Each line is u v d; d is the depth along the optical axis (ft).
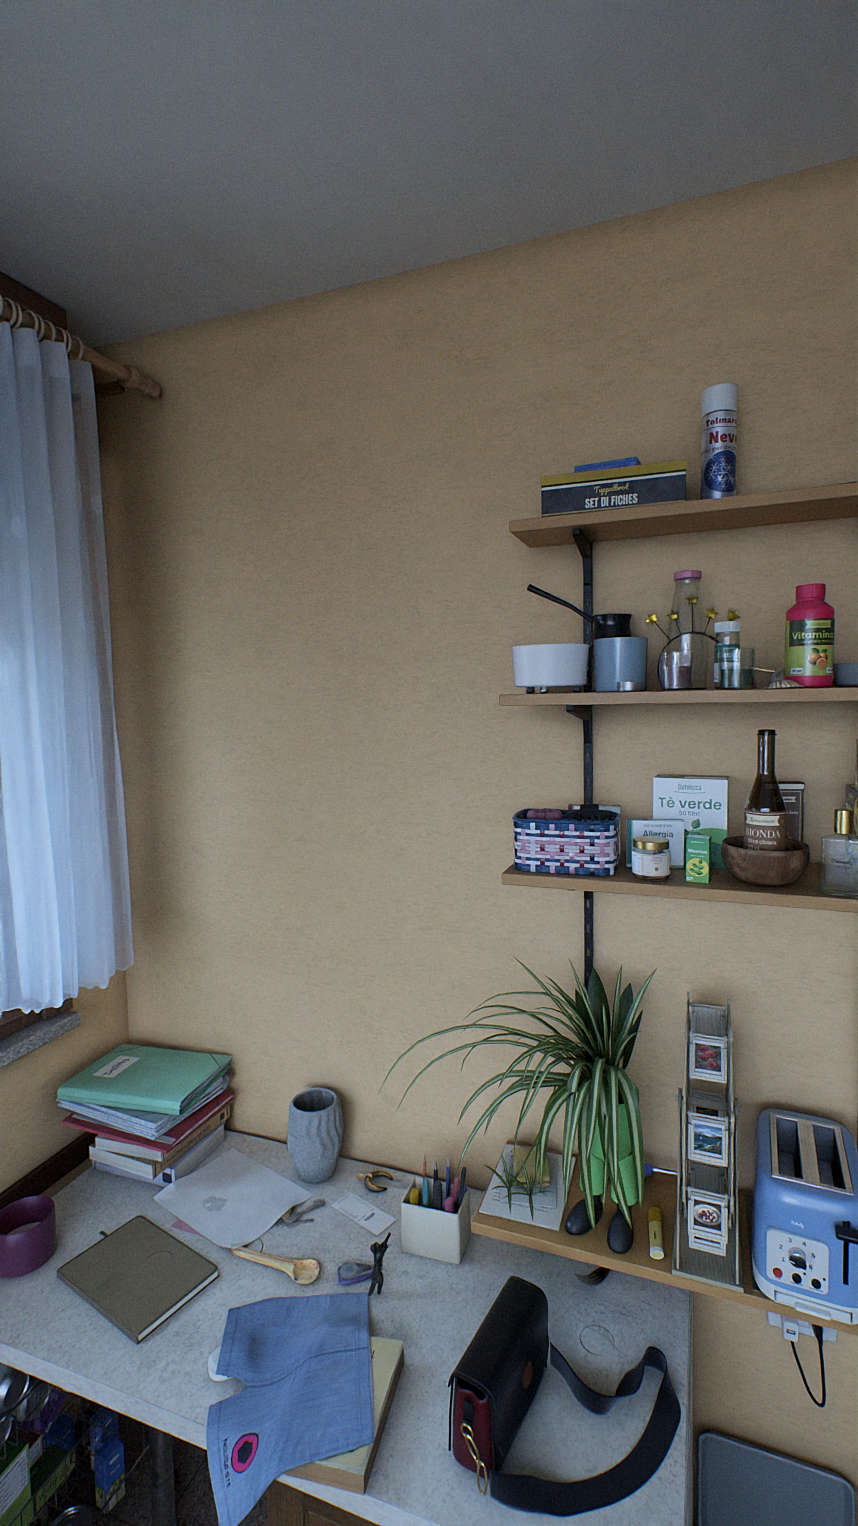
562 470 4.673
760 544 4.299
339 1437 3.426
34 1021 5.515
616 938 4.799
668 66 3.388
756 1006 4.522
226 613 5.685
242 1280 4.500
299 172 4.004
